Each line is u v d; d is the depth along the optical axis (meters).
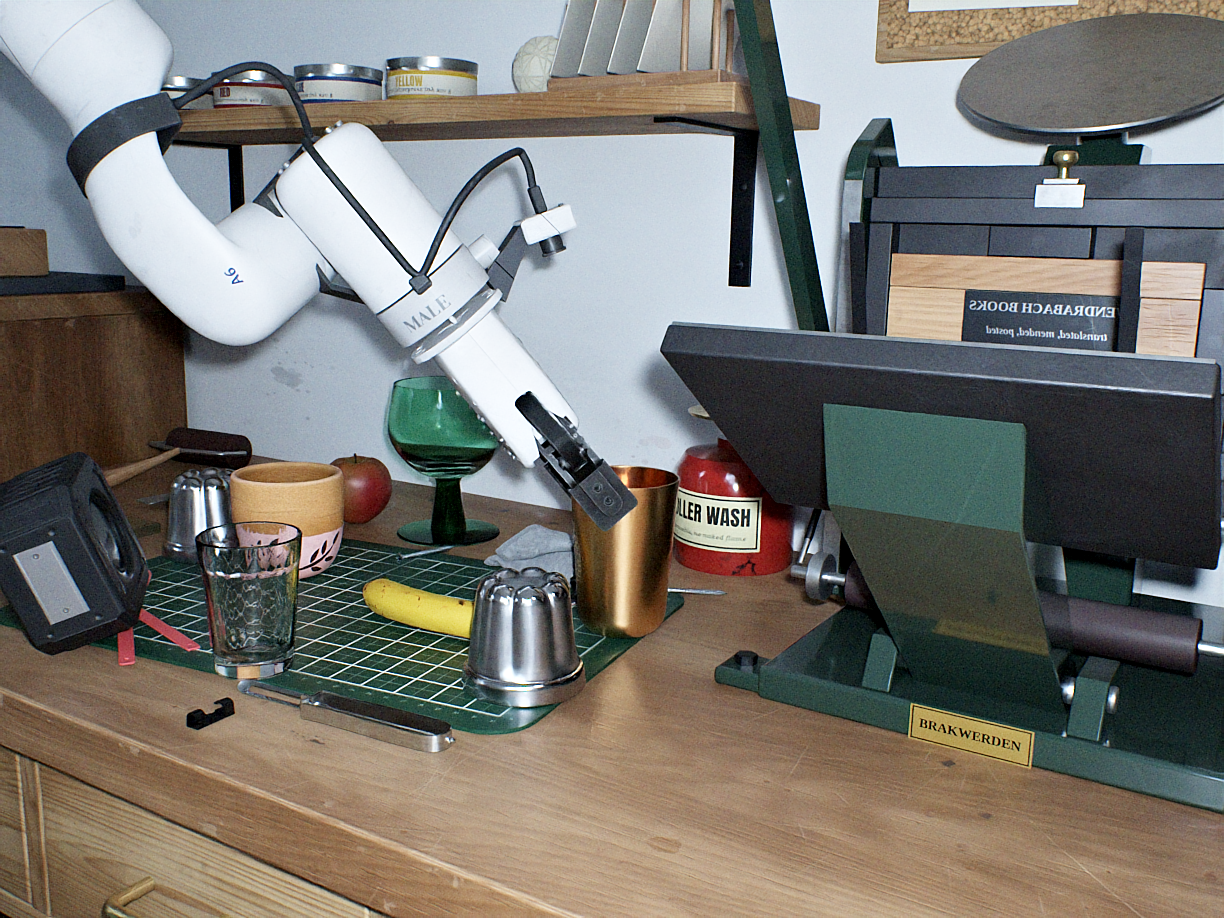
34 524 0.734
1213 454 0.449
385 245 0.706
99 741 0.671
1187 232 0.670
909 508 0.521
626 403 1.149
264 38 1.335
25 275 1.354
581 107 0.927
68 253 1.597
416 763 0.634
